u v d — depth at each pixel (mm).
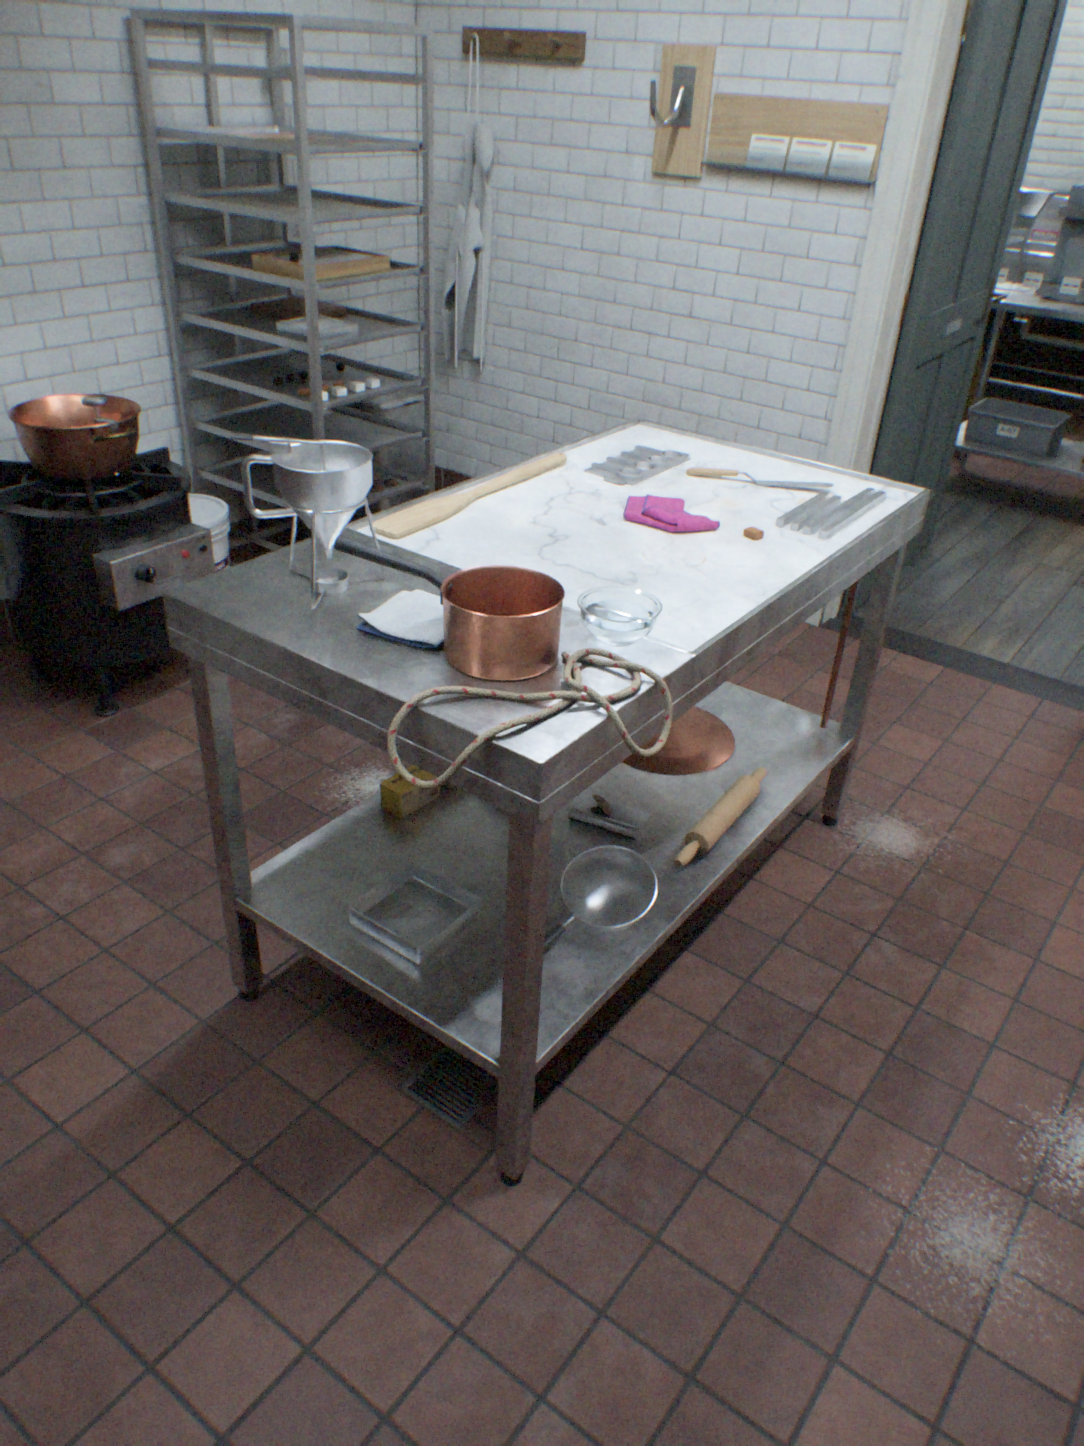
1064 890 2640
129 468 2959
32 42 2861
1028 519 4902
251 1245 1754
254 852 2606
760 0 3151
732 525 2153
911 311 3390
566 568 1928
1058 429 4925
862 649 2554
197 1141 1914
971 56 3028
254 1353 1610
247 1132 1935
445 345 4213
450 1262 1747
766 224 3398
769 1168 1927
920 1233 1833
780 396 3595
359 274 3273
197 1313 1656
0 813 2685
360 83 3747
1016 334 6682
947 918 2529
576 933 2011
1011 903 2590
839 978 2344
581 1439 1532
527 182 3838
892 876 2652
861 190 3193
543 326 4037
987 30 3036
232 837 1979
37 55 2882
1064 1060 2176
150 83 3095
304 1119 1965
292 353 3811
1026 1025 2253
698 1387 1602
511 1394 1579
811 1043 2181
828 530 2111
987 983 2352
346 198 3426
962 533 4706
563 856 2204
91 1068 2038
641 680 1566
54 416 3005
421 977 1895
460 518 2110
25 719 3057
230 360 3642
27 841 2598
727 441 2603
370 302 4134
